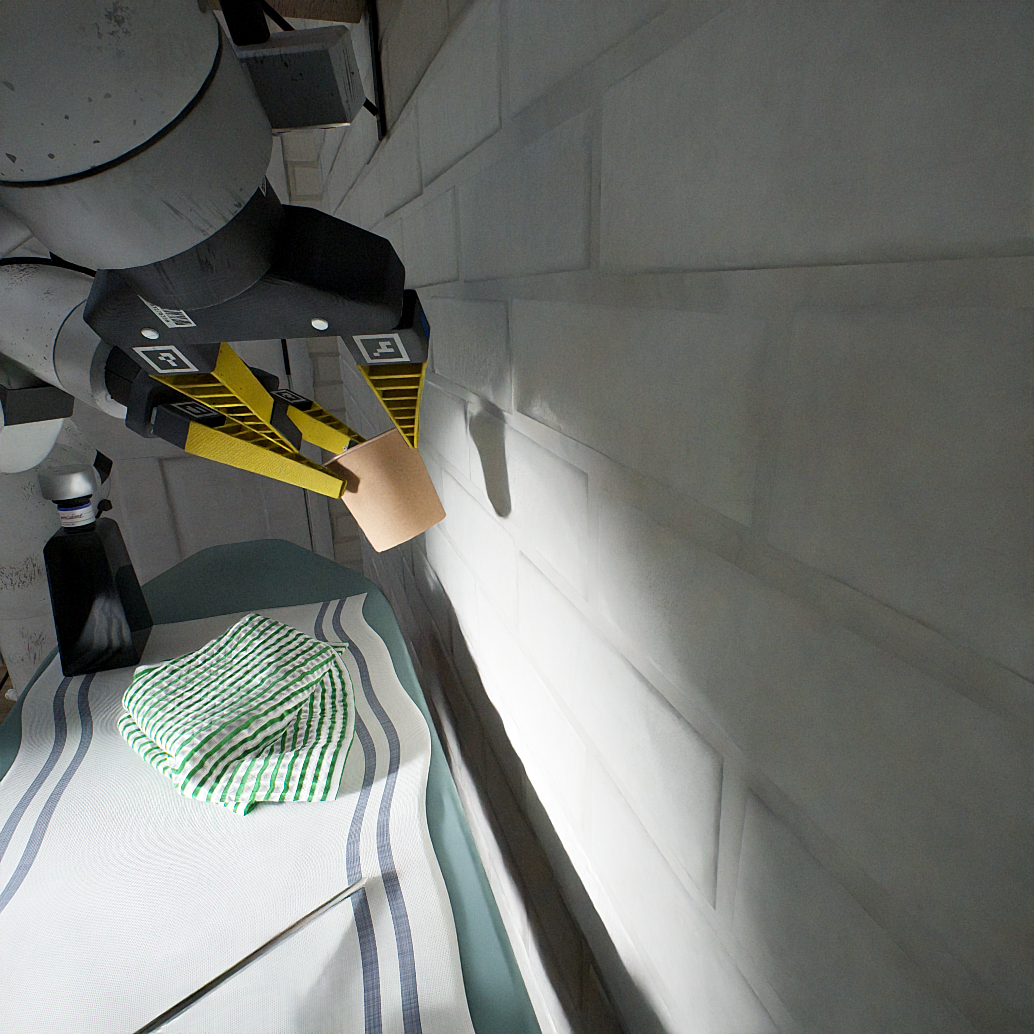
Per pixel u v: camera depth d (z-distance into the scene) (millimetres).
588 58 246
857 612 158
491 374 416
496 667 508
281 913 351
